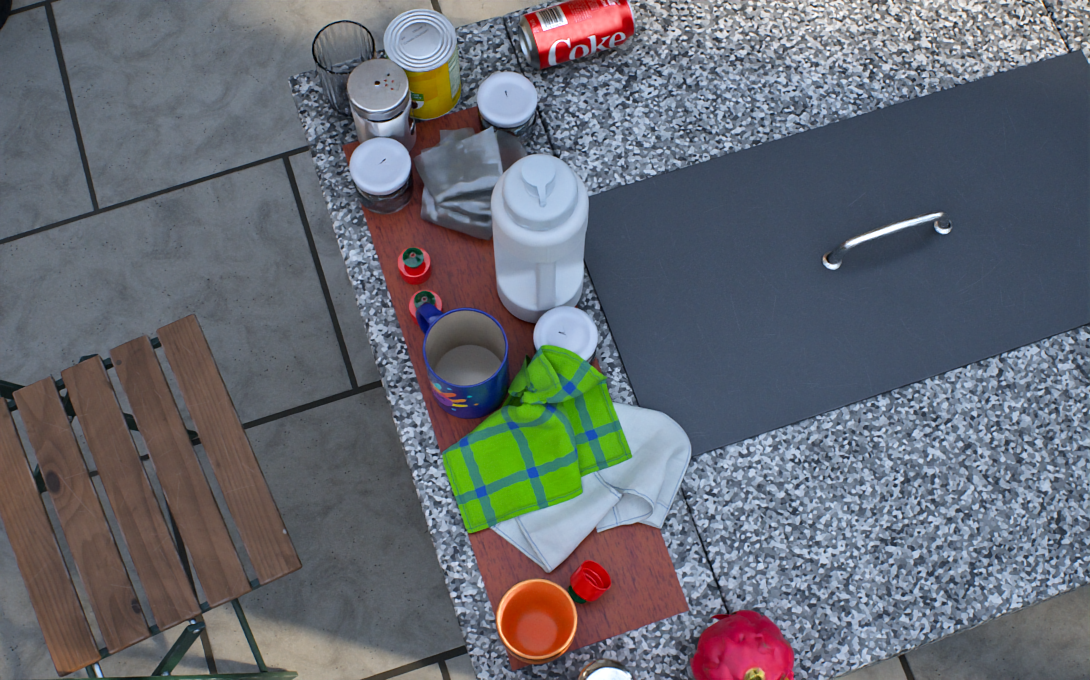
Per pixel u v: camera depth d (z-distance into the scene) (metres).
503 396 1.450
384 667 1.983
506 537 1.414
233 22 2.333
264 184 2.233
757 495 1.434
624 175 1.553
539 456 1.432
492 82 1.522
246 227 2.208
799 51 1.608
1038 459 1.448
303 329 2.152
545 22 1.546
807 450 1.450
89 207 2.218
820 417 1.462
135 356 1.667
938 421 1.462
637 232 1.526
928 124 1.574
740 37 1.614
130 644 1.555
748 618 1.316
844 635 1.387
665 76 1.596
